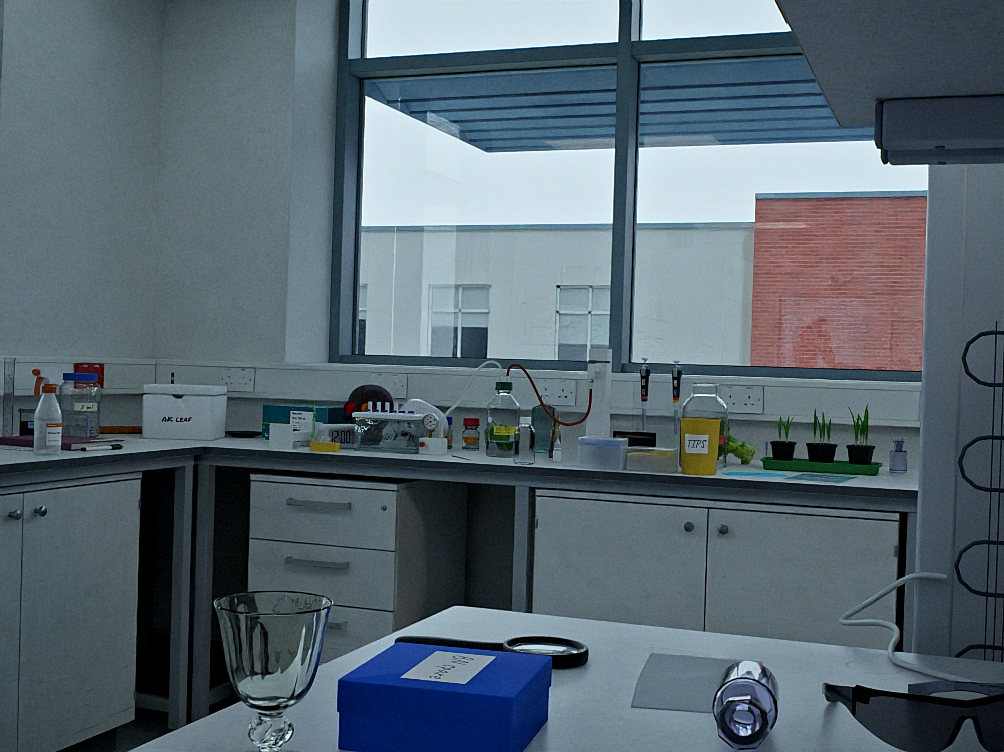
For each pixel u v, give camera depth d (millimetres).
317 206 4797
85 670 3431
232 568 4659
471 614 1411
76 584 3386
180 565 3817
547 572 3484
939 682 1076
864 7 754
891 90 973
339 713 907
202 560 3882
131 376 4601
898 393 3782
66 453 3413
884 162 1089
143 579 4751
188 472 3826
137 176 4689
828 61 889
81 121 4382
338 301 4904
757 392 3923
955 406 1337
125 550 3583
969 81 934
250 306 4659
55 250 4279
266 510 3805
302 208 4689
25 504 3191
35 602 3236
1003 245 1322
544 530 3488
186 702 3851
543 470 3456
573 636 1312
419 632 1309
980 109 975
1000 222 1323
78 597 3396
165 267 4794
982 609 1327
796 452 3947
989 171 1328
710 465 3351
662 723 1000
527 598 3523
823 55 872
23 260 4134
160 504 4775
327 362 4911
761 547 3274
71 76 4325
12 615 3158
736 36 4368
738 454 3767
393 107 5415
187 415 4093
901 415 3779
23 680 3202
